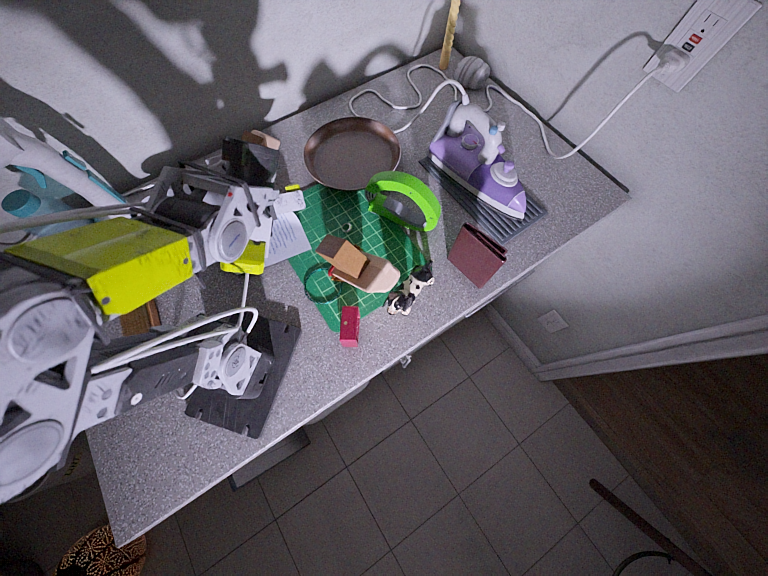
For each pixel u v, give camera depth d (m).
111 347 0.257
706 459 1.224
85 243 0.205
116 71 0.479
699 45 0.430
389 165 0.625
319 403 0.467
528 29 0.619
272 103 0.662
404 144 0.660
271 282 0.542
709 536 1.132
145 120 0.554
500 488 1.195
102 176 0.588
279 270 0.551
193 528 1.157
